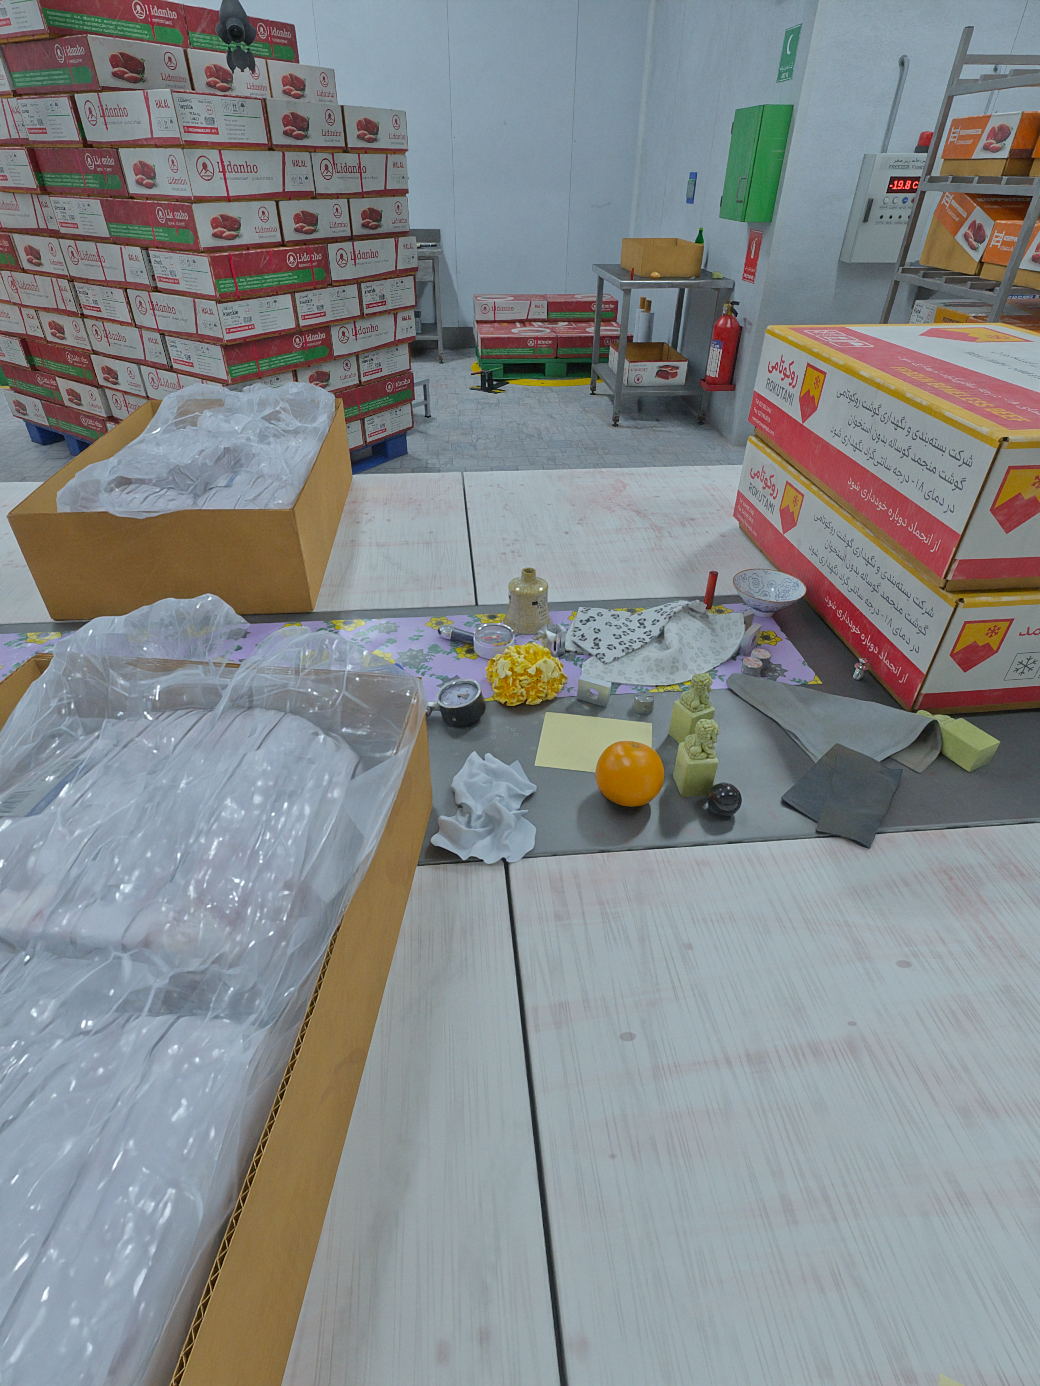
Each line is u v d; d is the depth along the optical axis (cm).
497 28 551.3
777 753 82.3
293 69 323.0
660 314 576.7
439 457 424.2
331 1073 44.2
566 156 601.9
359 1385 39.6
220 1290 30.4
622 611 106.3
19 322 373.1
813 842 71.5
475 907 64.9
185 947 45.5
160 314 306.0
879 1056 54.3
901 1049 54.8
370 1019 53.8
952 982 59.3
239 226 283.1
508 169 603.2
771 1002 57.7
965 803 76.1
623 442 450.2
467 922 63.6
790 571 112.9
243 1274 32.8
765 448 119.1
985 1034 55.8
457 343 677.8
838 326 115.0
